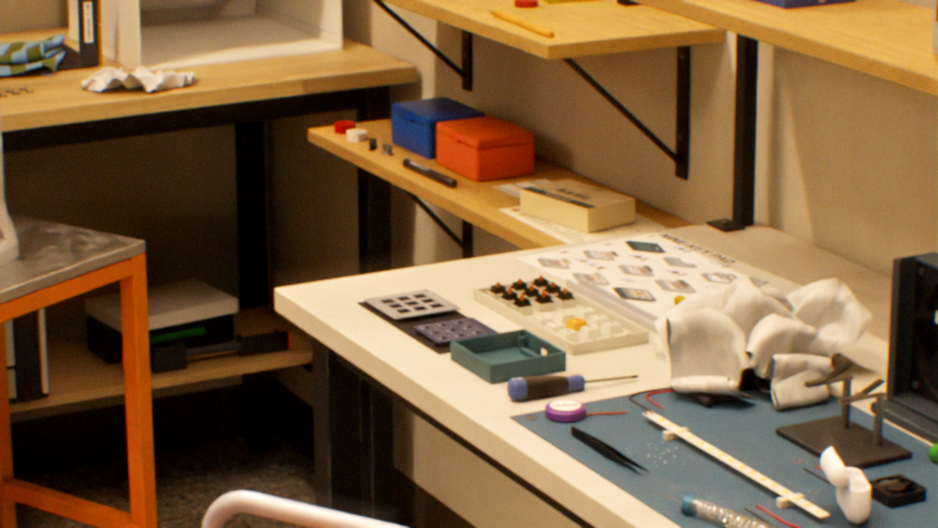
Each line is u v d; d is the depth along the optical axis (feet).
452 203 10.085
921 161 8.277
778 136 9.073
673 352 7.324
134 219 13.492
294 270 13.647
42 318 12.087
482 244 11.471
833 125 8.732
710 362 7.326
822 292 7.435
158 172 13.481
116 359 12.743
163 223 13.579
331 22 12.194
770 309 7.358
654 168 9.940
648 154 9.967
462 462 12.005
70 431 13.663
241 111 11.557
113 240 10.786
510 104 11.012
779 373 7.161
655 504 6.471
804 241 9.016
